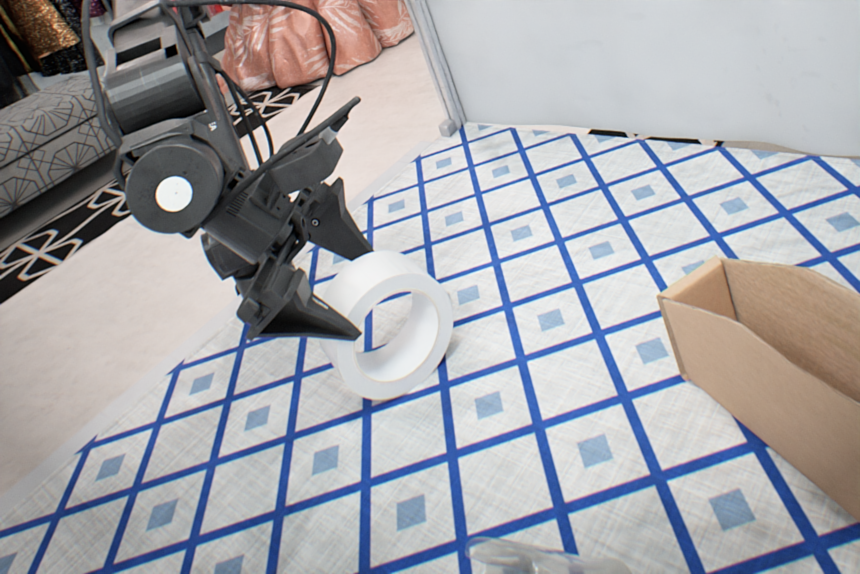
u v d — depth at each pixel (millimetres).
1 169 3449
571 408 553
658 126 864
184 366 743
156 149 510
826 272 600
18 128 3517
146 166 508
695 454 490
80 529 591
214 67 810
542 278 700
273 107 4077
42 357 2477
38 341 2578
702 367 514
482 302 695
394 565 482
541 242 752
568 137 935
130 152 556
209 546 539
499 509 496
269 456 601
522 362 610
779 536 427
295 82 4257
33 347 2552
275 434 621
